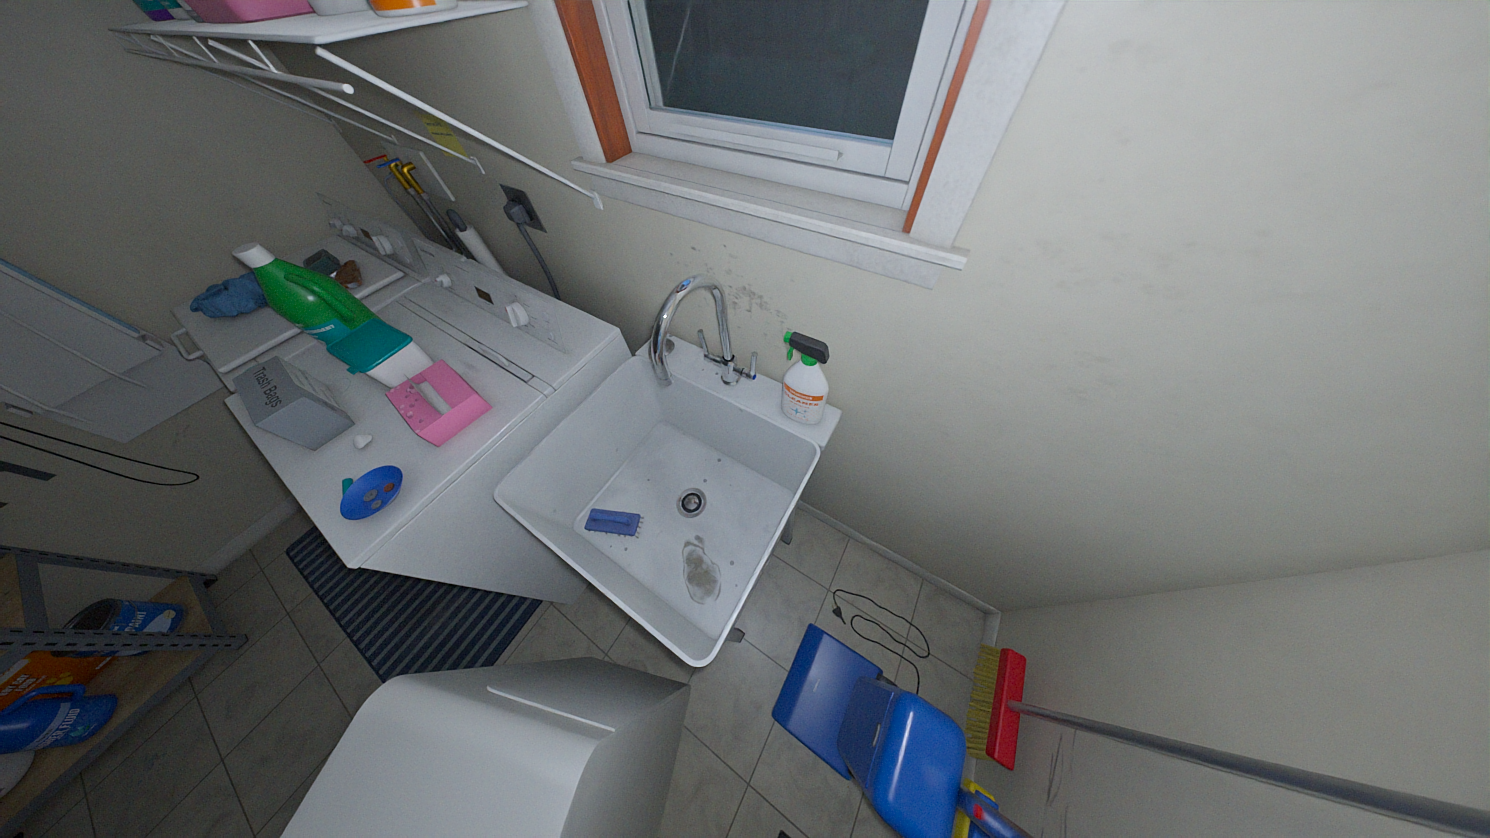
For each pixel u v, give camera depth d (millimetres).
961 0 346
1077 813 667
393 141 1072
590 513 964
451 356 903
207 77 1013
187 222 1082
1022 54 301
